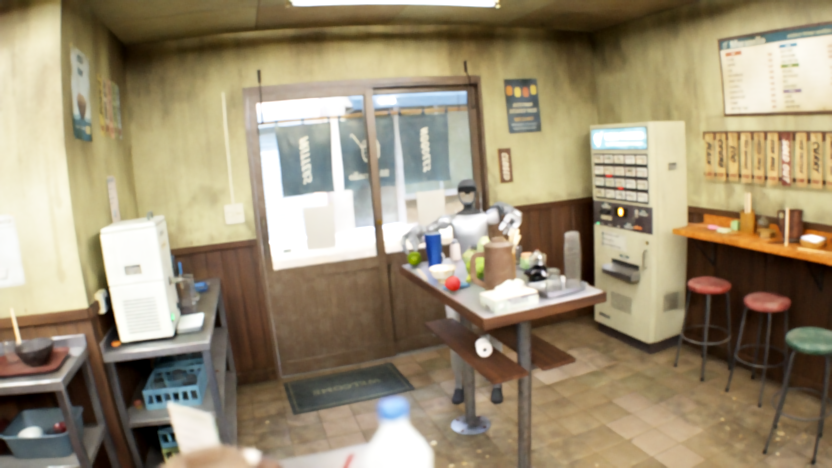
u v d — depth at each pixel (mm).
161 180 3153
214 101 3201
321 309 3634
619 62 3775
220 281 3310
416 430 2765
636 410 2675
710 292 2817
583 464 2261
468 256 2483
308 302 3599
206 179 3249
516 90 3872
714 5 2768
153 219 2165
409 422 2861
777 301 2403
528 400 2112
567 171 4106
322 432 2799
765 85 2523
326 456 942
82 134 2017
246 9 2700
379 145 3785
